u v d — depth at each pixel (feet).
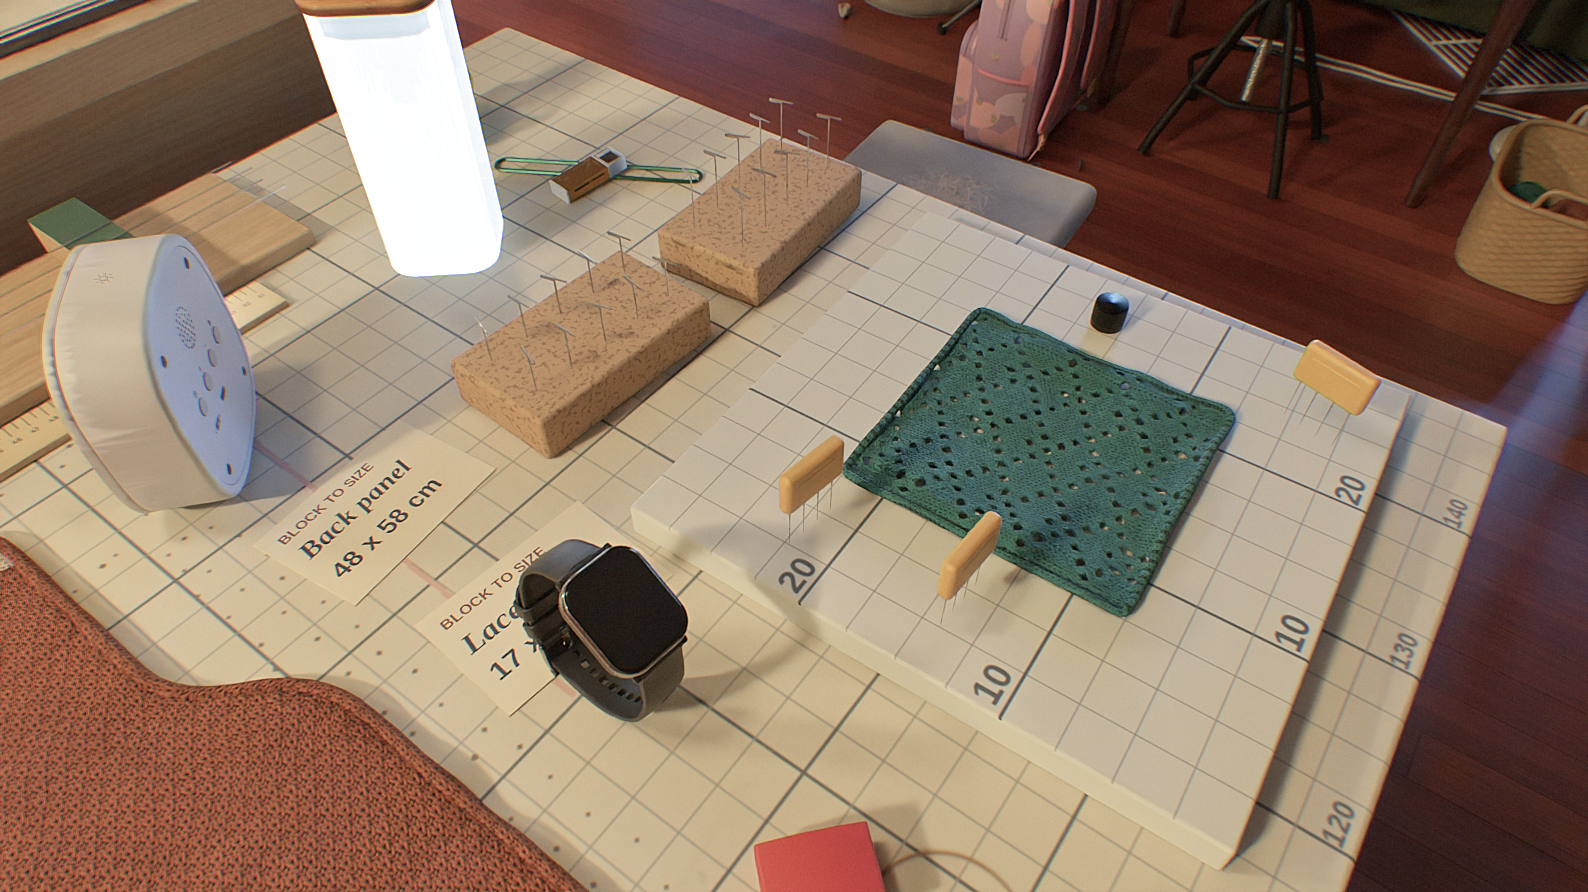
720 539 1.602
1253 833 1.363
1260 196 6.914
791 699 1.491
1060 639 1.485
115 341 1.450
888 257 2.082
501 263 2.167
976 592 1.539
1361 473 1.701
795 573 1.560
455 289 2.109
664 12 8.674
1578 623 4.668
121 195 2.478
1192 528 1.622
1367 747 1.446
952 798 1.393
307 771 1.393
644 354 1.862
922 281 2.031
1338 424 1.776
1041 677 1.443
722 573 1.603
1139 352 1.896
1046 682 1.438
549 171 2.383
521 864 1.312
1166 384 1.815
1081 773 1.367
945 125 7.495
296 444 1.819
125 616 1.578
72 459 1.792
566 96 2.628
